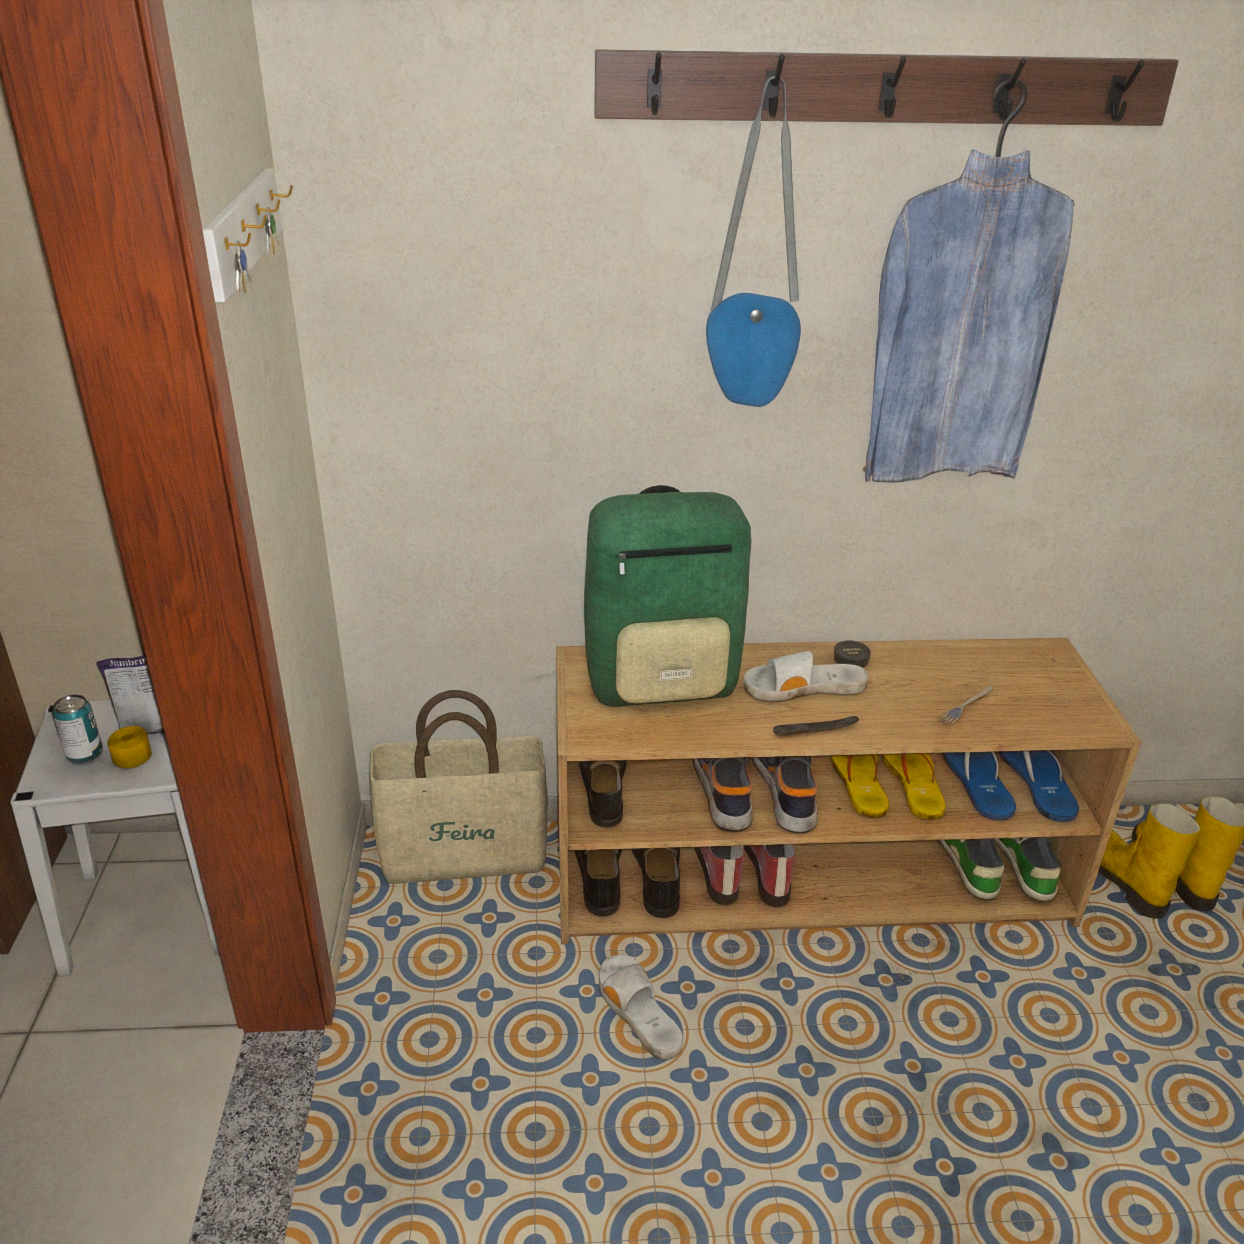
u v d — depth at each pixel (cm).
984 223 193.2
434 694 245.2
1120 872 249.6
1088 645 249.1
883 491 225.7
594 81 182.8
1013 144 192.0
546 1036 215.5
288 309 195.4
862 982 227.9
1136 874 244.3
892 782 238.2
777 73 177.4
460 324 202.5
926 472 218.7
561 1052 212.6
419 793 234.6
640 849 244.2
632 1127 199.9
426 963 229.7
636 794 233.3
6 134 181.6
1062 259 197.2
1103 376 215.5
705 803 231.4
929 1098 206.0
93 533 219.8
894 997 225.0
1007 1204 189.4
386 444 213.8
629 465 219.2
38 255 191.7
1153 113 188.9
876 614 241.3
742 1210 187.6
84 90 128.2
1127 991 227.5
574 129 186.4
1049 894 239.0
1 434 208.0
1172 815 240.3
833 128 188.8
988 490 227.0
